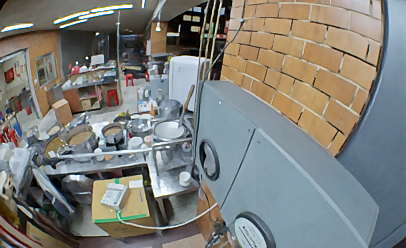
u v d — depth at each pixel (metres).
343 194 0.160
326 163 0.228
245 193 0.361
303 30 0.257
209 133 0.545
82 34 5.263
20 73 2.123
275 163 0.259
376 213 0.104
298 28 0.267
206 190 1.058
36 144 1.096
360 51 0.145
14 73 1.817
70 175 0.967
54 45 2.747
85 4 1.584
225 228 0.677
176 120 1.329
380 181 0.149
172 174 1.259
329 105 0.249
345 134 0.219
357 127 0.221
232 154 0.417
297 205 0.209
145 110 2.012
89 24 4.021
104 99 3.865
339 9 0.144
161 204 1.177
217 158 0.501
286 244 0.222
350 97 0.197
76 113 3.184
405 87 0.075
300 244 0.188
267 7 0.327
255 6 0.367
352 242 0.089
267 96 0.427
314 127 0.294
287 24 0.291
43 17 0.960
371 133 0.185
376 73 0.128
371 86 0.145
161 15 3.097
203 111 0.569
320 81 0.259
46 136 1.222
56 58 3.113
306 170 0.210
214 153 0.505
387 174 0.132
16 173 0.377
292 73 0.327
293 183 0.220
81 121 1.446
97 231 1.161
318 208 0.167
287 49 0.320
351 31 0.146
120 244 1.137
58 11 1.187
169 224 1.526
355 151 0.228
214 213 0.977
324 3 0.169
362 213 0.118
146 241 1.270
